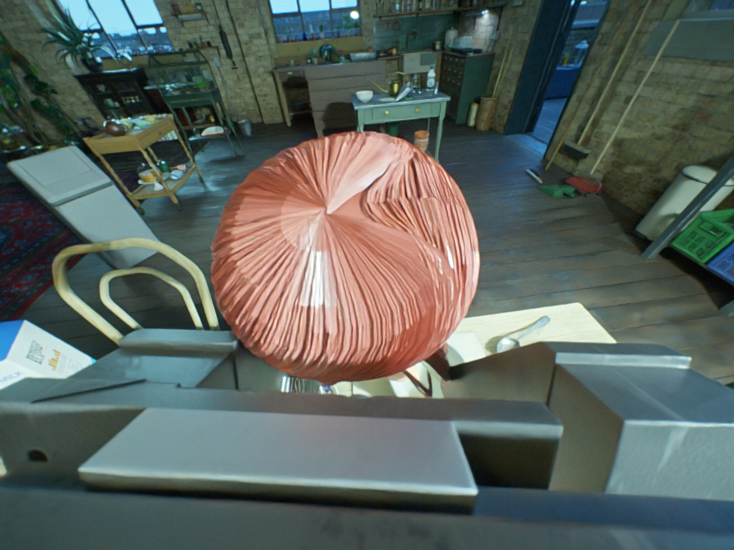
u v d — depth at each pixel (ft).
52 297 6.098
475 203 7.950
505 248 6.321
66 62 13.819
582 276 5.497
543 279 5.507
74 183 5.399
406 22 14.794
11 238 8.184
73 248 2.321
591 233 6.526
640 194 6.898
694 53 5.525
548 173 9.104
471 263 0.167
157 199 9.641
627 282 5.301
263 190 0.166
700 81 5.507
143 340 0.174
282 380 0.264
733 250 4.463
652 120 6.436
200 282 2.665
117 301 5.862
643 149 6.705
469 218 0.178
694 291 5.027
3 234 8.410
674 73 5.905
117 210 6.081
